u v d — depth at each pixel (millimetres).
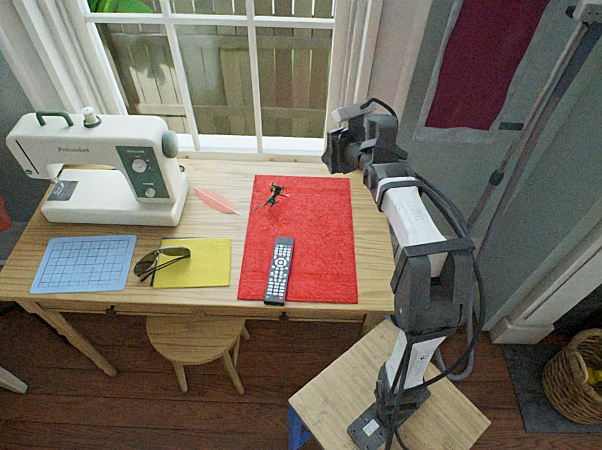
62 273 1002
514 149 1089
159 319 1232
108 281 992
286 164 1284
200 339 1195
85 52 1122
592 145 1077
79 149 926
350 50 1087
